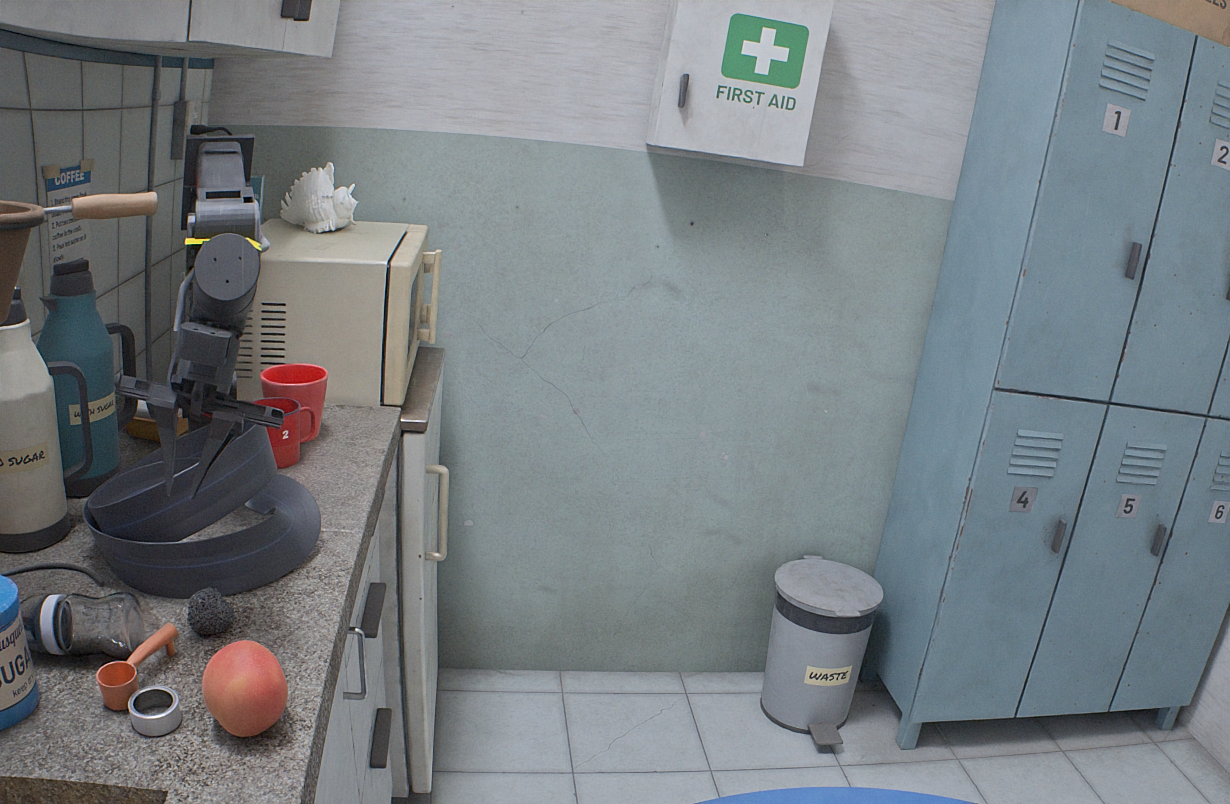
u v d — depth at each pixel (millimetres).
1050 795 2343
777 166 2082
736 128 1889
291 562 956
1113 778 2454
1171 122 1889
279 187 1751
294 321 1407
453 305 1989
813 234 2175
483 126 1849
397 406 1577
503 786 1991
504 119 1857
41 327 1031
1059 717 2697
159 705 700
